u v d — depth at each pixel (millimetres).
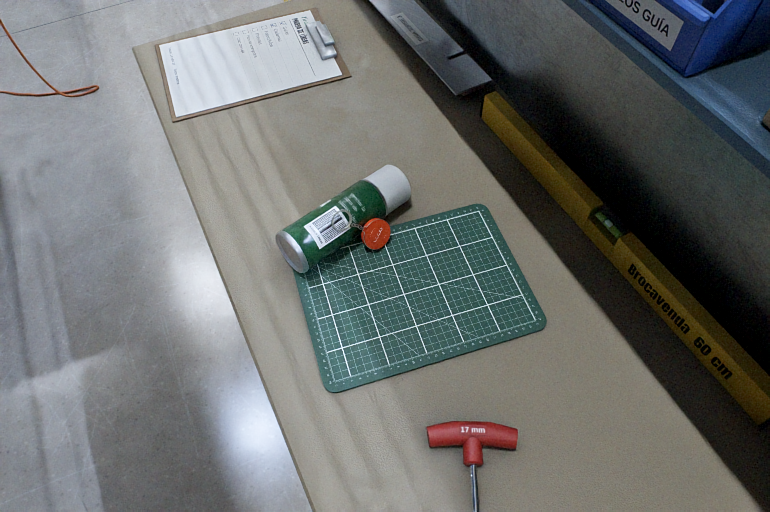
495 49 971
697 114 429
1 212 2039
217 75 1036
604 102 776
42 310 1812
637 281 763
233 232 844
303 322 759
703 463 648
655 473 643
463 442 648
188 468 1533
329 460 659
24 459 1555
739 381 667
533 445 663
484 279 785
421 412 688
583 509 624
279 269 806
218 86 1019
